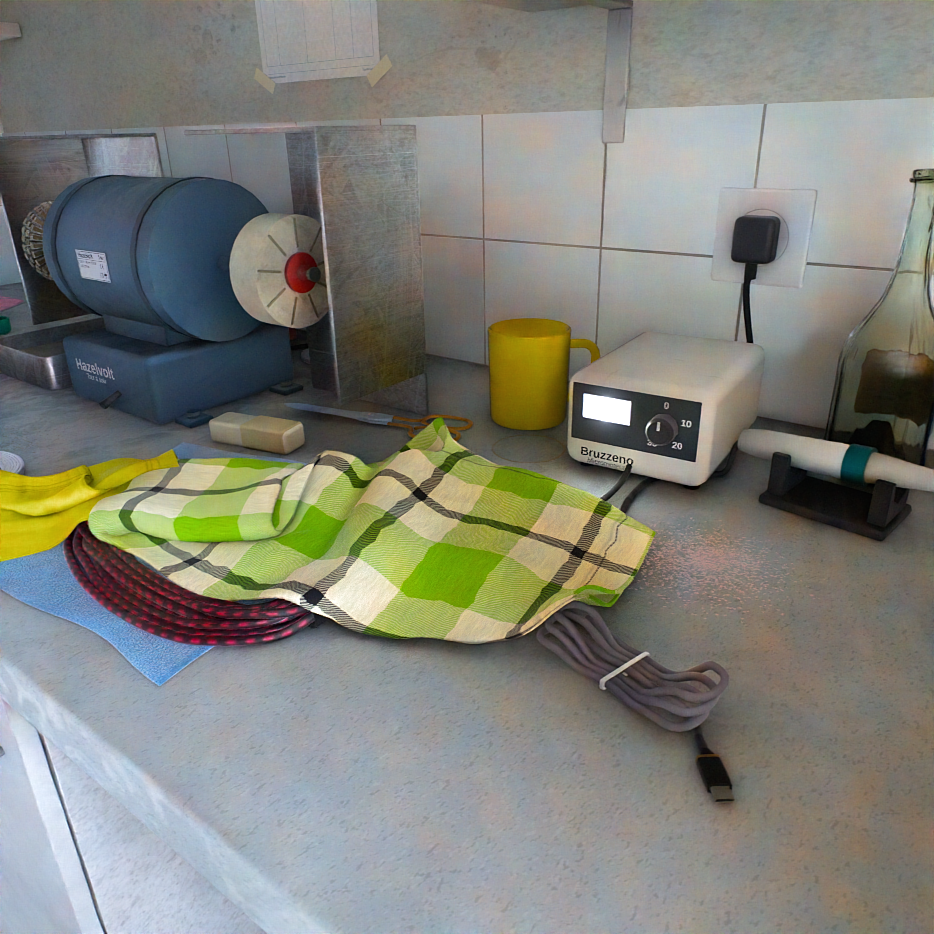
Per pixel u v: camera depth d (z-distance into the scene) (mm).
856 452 530
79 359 803
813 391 701
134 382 749
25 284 959
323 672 403
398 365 712
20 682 409
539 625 438
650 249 750
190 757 350
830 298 666
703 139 685
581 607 426
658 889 284
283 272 667
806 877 288
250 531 492
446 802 323
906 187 604
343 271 629
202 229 721
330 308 629
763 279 690
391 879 291
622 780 332
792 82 635
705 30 661
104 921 740
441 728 364
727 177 684
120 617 448
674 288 748
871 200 622
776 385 720
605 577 465
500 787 330
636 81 711
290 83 974
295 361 959
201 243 723
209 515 502
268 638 424
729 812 316
